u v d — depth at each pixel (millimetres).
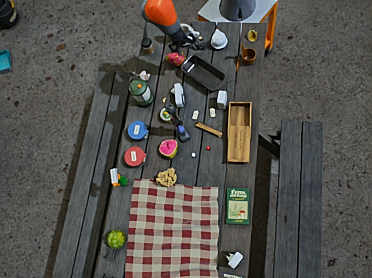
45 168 2866
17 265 2642
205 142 1931
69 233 2205
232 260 1594
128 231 1839
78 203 2259
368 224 2362
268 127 2687
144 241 1808
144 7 1642
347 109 2637
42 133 2976
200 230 1783
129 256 1792
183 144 1947
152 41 2198
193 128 1968
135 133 1939
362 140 2546
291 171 2116
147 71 2133
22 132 3009
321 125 2178
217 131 1919
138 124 1954
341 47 2806
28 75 3193
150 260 1774
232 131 1877
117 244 1749
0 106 3131
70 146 2895
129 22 3209
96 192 2265
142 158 1885
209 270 1714
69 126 2957
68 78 3115
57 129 2964
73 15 3337
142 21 3190
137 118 2042
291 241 1991
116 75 2526
